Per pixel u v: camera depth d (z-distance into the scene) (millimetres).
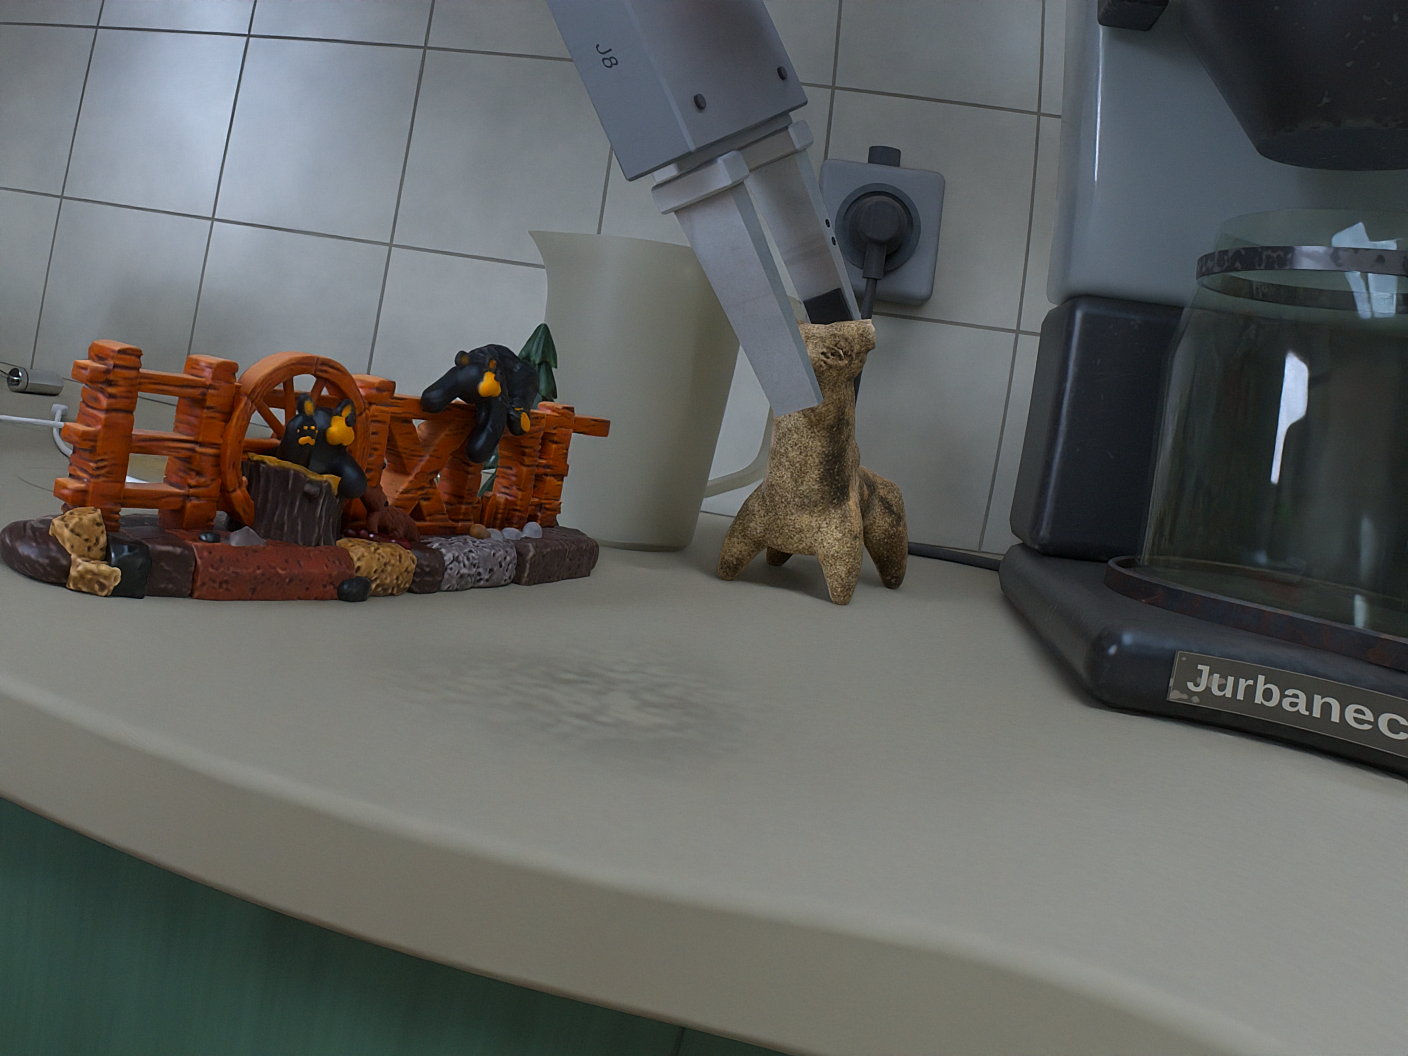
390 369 847
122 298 936
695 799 211
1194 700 278
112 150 960
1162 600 322
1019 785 224
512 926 176
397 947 183
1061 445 447
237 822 197
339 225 878
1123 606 321
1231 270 342
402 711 251
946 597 493
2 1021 230
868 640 384
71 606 286
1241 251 338
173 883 220
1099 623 307
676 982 164
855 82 757
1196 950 154
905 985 151
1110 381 441
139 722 212
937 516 695
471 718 253
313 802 193
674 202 443
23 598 283
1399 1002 155
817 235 484
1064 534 438
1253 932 164
